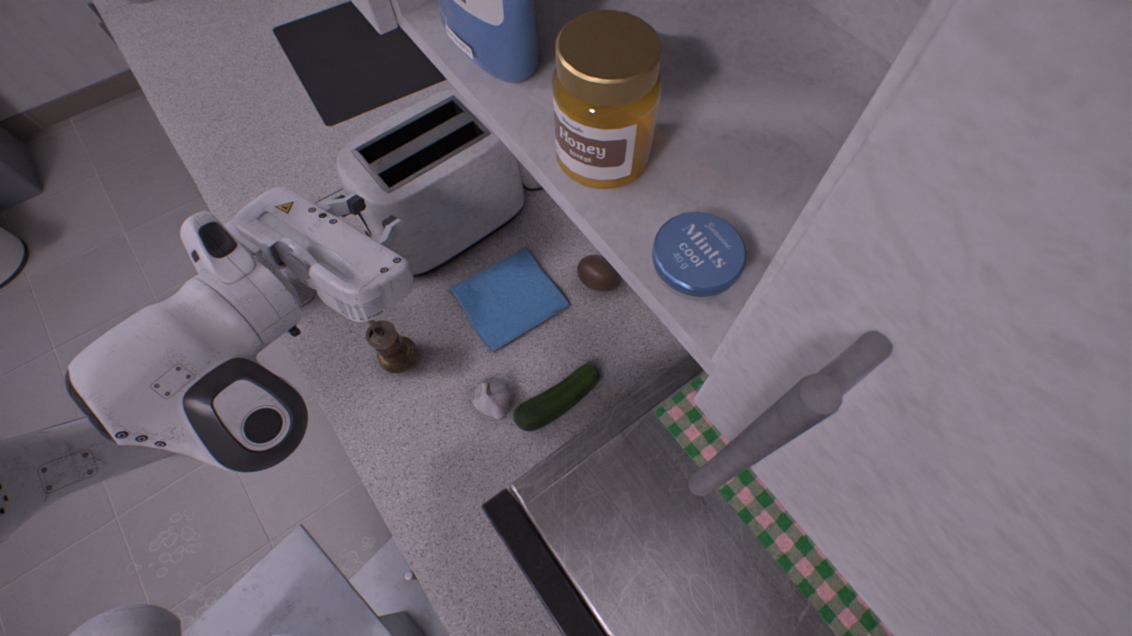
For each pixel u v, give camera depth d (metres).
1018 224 0.115
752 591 0.481
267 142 1.060
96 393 0.424
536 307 0.906
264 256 0.578
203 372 0.471
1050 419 0.134
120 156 2.174
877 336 0.165
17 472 0.441
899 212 0.137
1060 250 0.111
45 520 1.597
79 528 1.589
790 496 0.291
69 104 2.218
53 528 1.588
